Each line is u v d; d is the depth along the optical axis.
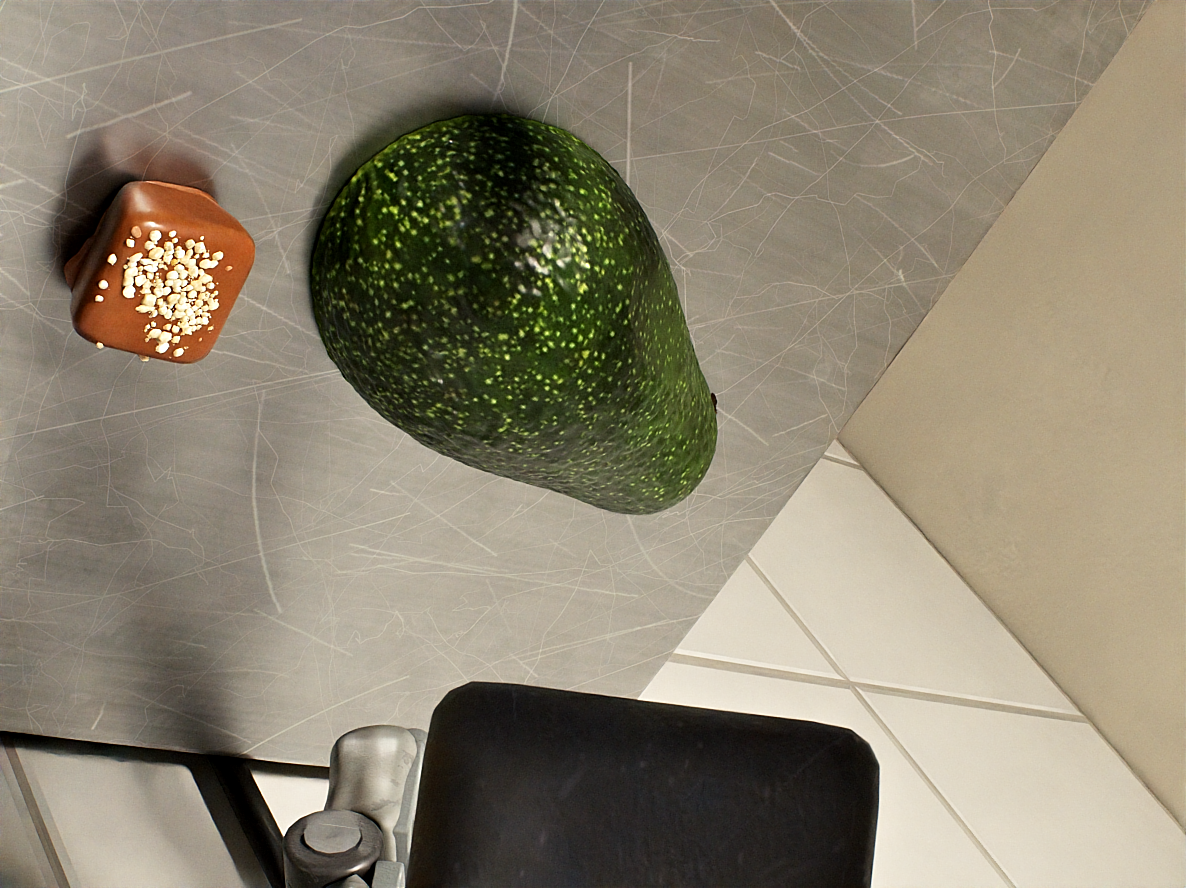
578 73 0.343
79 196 0.308
